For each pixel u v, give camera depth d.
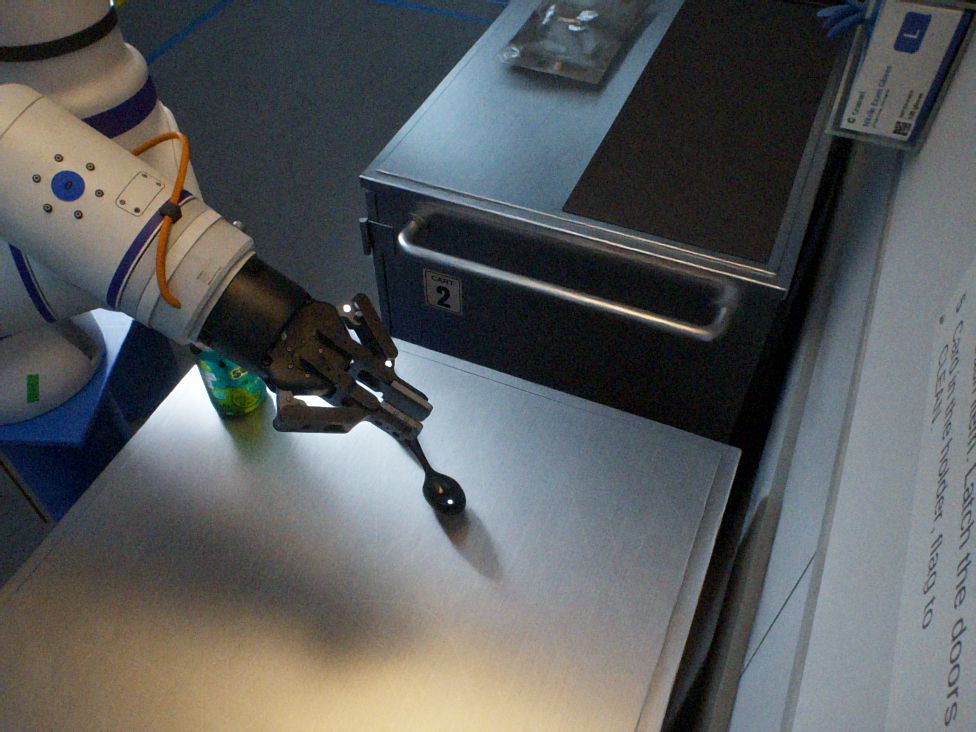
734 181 1.260
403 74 3.384
